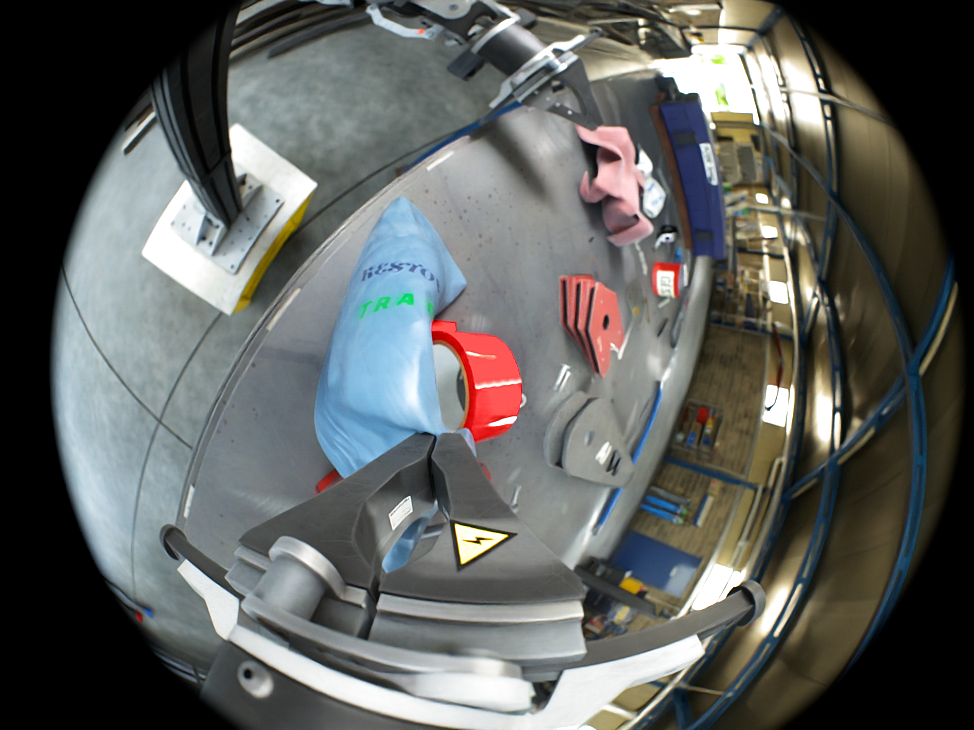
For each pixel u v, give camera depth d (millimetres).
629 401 749
